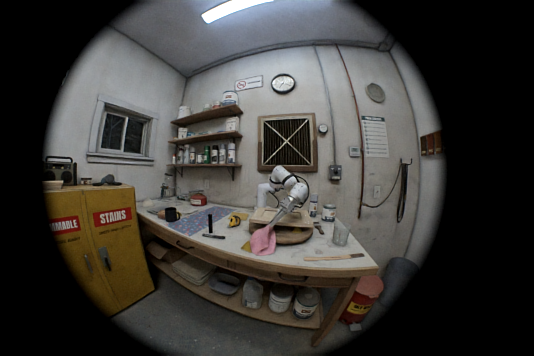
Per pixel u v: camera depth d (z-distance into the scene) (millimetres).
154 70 1144
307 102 1060
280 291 654
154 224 731
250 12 688
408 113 623
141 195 1197
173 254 1059
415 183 616
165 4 470
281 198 1155
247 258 477
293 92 1108
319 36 840
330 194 988
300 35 893
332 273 341
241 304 682
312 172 1044
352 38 703
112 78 714
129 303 509
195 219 893
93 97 601
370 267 286
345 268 331
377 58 693
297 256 471
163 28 734
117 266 549
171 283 963
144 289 689
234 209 1218
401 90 627
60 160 415
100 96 653
